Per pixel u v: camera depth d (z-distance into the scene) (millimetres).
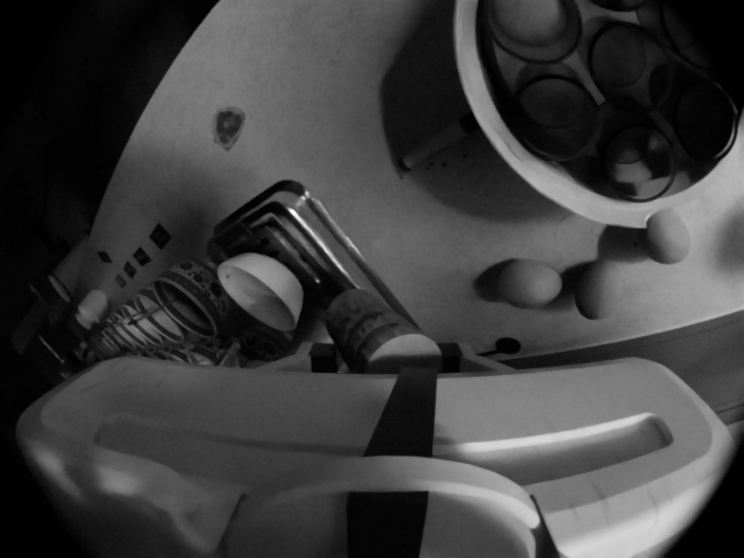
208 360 849
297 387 99
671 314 384
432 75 323
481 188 392
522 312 496
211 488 53
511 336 538
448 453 74
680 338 375
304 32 329
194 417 80
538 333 512
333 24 314
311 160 450
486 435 76
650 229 286
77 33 1282
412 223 463
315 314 585
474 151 365
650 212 226
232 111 433
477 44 212
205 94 426
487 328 546
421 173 408
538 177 253
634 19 172
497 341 555
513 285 402
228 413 84
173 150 524
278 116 418
